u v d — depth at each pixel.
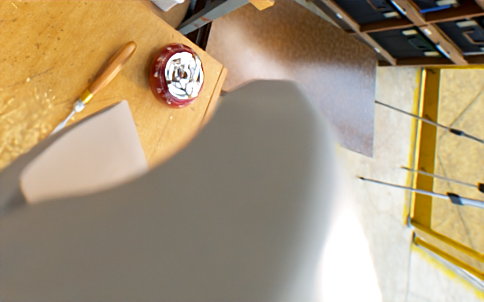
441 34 1.296
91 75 0.236
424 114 1.794
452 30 1.240
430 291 1.540
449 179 1.399
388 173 1.600
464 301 1.629
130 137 0.108
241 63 0.837
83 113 0.227
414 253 1.552
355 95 1.001
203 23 0.664
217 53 0.812
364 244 1.427
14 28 0.220
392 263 1.474
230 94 0.060
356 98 1.000
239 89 0.064
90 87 0.219
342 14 1.551
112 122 0.093
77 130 0.076
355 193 1.473
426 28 1.255
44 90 0.220
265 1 0.394
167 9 0.994
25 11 0.226
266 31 0.901
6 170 0.057
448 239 1.398
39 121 0.214
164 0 0.912
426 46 1.408
